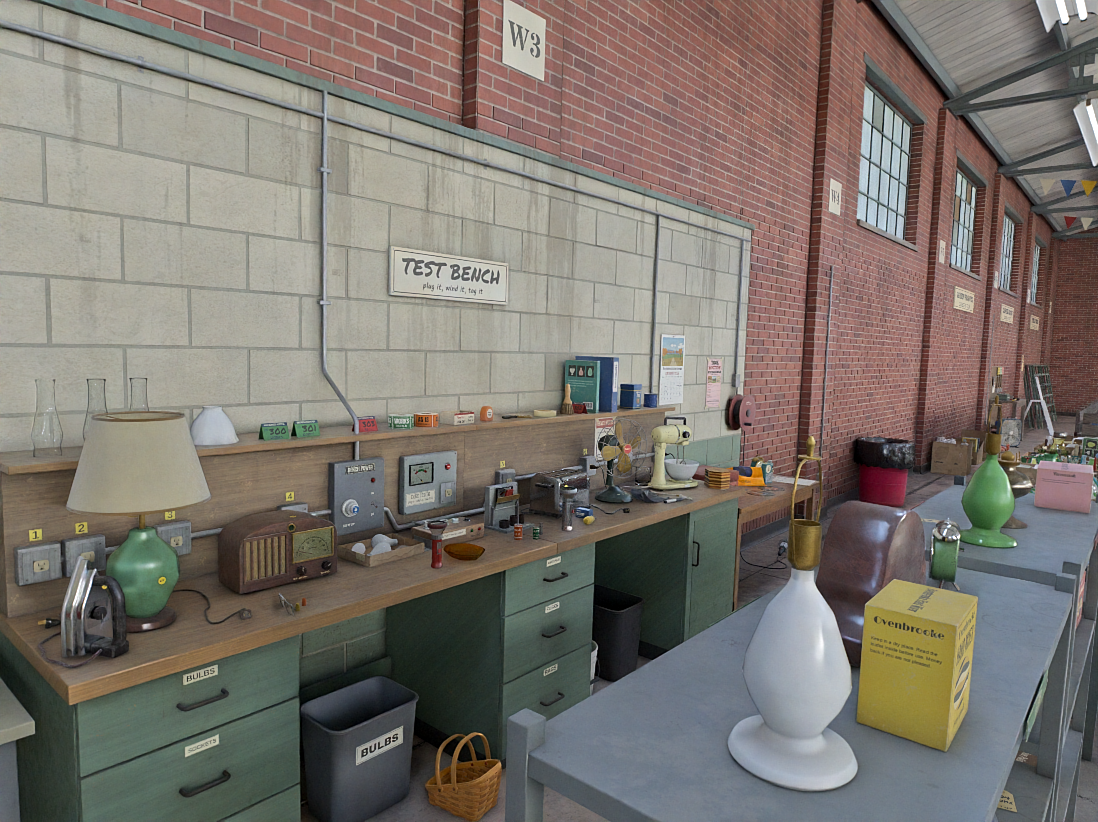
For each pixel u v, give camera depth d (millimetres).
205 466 2275
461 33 3328
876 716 859
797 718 747
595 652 3389
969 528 1885
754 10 5508
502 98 3424
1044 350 19924
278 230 2626
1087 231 20993
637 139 4462
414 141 3026
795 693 738
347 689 2662
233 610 2012
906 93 8623
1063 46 8875
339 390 2745
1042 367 19456
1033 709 919
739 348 5535
